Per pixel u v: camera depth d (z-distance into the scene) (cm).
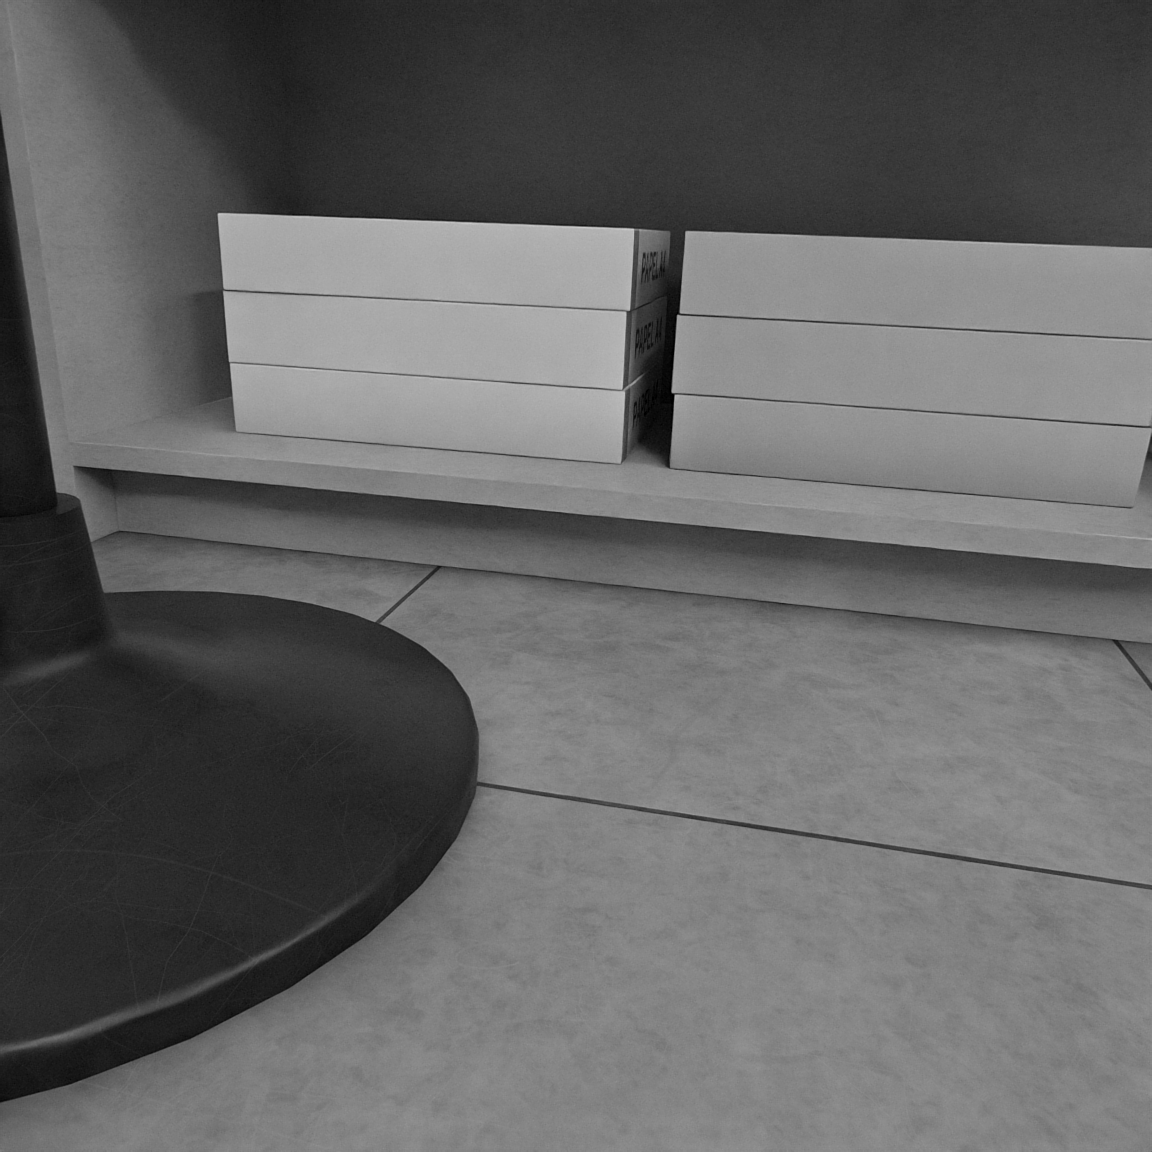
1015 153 80.7
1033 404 61.0
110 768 35.7
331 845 34.7
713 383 65.0
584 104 86.6
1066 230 81.7
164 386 78.9
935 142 81.7
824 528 59.3
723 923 34.8
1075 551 56.5
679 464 67.2
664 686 52.9
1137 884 37.8
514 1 85.2
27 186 63.3
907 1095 28.1
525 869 37.3
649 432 79.7
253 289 69.6
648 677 53.9
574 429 68.0
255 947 30.4
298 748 39.1
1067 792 44.1
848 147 83.2
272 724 40.2
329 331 69.6
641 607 63.9
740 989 31.8
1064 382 60.2
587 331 65.5
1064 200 81.0
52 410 68.4
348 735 40.9
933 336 61.0
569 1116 27.0
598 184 88.6
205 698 40.4
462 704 46.3
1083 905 36.5
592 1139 26.3
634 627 60.6
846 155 83.4
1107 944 34.5
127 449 68.1
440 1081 27.9
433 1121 26.7
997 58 78.8
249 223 68.1
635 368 70.7
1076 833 41.0
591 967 32.5
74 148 66.4
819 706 51.3
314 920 31.7
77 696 37.9
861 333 61.9
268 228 67.9
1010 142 80.5
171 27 75.0
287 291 69.1
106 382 72.1
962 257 59.2
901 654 58.2
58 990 28.0
